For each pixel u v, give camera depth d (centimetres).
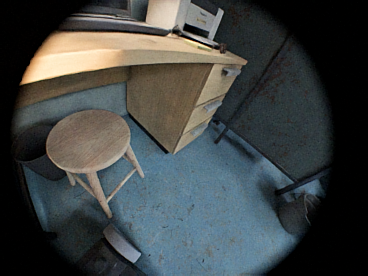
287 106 69.6
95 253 35.6
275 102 73.8
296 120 68.9
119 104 101.8
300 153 74.2
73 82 59.1
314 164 69.5
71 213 55.9
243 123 96.2
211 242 64.3
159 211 69.6
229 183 95.0
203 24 53.6
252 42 66.8
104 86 80.8
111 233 43.1
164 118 77.7
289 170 84.0
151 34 35.5
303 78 57.2
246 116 92.1
